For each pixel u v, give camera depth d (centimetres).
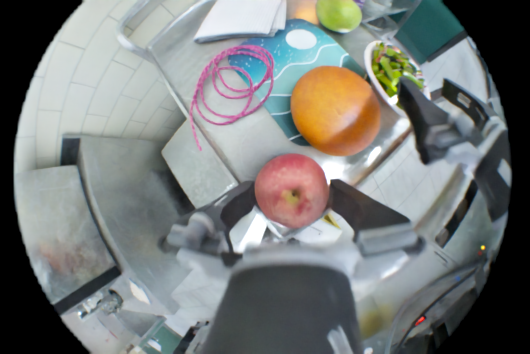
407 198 86.4
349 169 18.0
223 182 49.3
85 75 13.5
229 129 20.2
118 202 30.1
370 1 27.5
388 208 7.8
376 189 91.9
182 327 173.4
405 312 33.9
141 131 51.8
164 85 42.2
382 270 5.1
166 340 151.4
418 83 9.2
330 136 13.2
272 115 18.7
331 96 12.2
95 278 14.1
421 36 37.1
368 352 25.5
